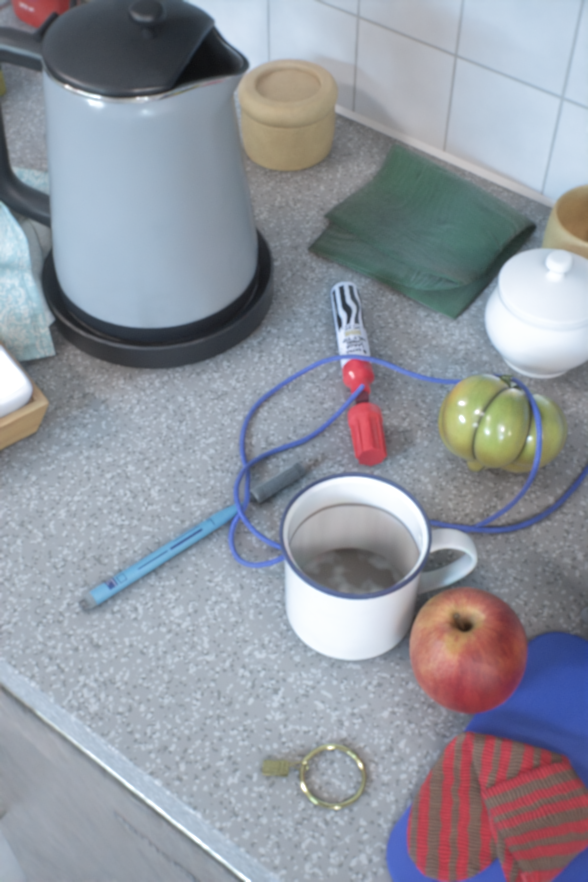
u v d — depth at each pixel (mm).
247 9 1050
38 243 886
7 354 783
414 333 867
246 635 697
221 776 638
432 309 884
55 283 876
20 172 939
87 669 681
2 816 1033
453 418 729
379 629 660
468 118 967
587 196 893
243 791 633
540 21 866
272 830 619
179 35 727
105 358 841
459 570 681
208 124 735
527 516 756
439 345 859
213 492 768
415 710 665
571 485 773
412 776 639
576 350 797
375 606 638
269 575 725
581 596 716
